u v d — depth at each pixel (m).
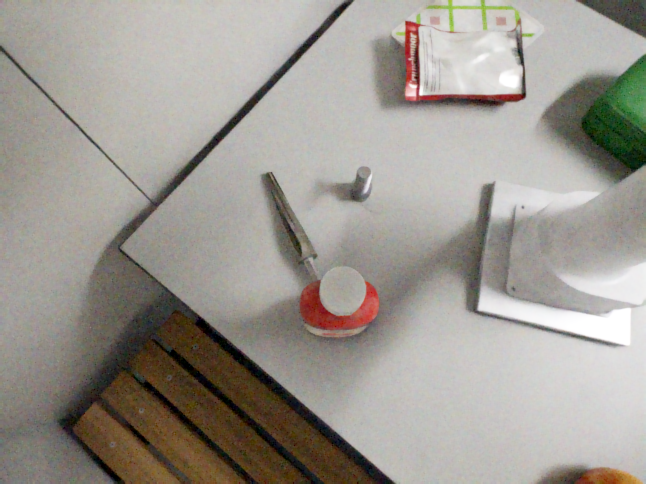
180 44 0.502
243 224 0.606
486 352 0.556
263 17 0.599
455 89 0.620
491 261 0.574
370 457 0.522
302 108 0.658
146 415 0.816
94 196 0.543
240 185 0.622
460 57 0.624
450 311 0.571
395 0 0.714
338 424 0.532
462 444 0.526
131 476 0.788
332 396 0.541
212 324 0.567
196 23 0.502
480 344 0.559
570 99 0.661
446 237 0.600
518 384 0.545
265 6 0.588
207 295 0.577
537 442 0.527
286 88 0.668
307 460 0.794
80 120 0.453
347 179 0.625
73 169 0.487
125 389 0.829
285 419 0.813
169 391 0.828
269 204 0.614
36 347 0.648
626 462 0.521
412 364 0.552
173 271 0.587
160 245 0.597
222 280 0.583
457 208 0.612
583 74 0.673
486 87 0.617
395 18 0.704
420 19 0.698
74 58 0.404
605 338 0.546
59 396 0.811
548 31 0.696
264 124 0.650
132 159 0.558
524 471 0.518
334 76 0.674
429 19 0.698
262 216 0.609
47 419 0.830
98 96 0.453
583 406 0.538
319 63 0.680
